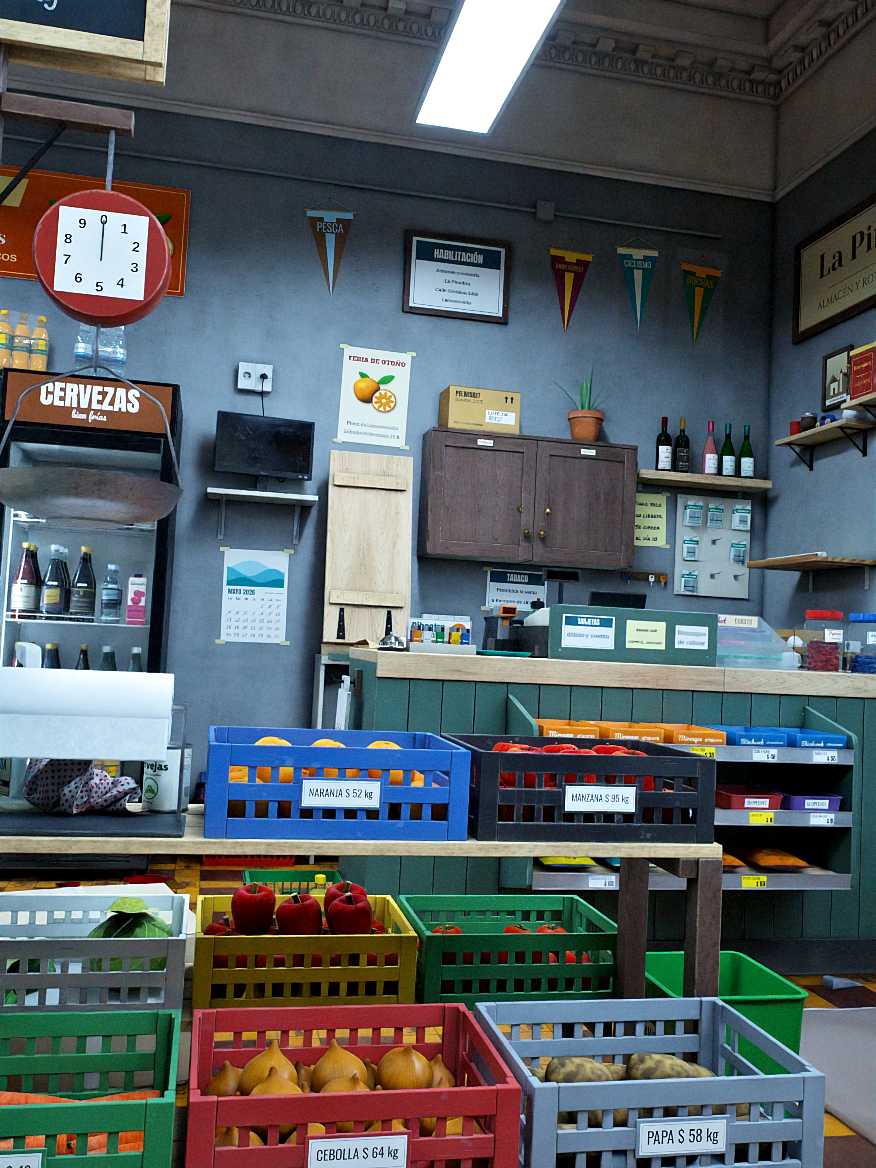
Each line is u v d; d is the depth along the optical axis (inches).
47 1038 82.62
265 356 186.31
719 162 207.10
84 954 64.84
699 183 205.04
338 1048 51.83
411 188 193.53
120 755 56.51
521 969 70.93
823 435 181.47
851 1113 87.42
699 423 203.39
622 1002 58.61
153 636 155.52
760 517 205.13
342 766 57.27
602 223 201.20
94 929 70.32
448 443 183.56
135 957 65.47
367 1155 44.86
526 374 196.44
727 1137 48.35
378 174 192.34
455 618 189.53
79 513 57.54
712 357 204.67
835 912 128.14
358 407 189.31
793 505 195.66
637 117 203.85
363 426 189.33
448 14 191.95
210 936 66.89
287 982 67.65
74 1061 52.45
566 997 71.48
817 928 127.52
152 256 60.85
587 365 199.10
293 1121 44.32
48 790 60.28
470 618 191.82
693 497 201.75
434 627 123.69
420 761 58.20
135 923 70.02
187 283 184.07
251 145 187.67
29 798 58.54
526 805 60.43
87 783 60.14
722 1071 58.73
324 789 56.98
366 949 68.79
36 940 64.31
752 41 202.43
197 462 182.90
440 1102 45.67
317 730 67.54
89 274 60.04
